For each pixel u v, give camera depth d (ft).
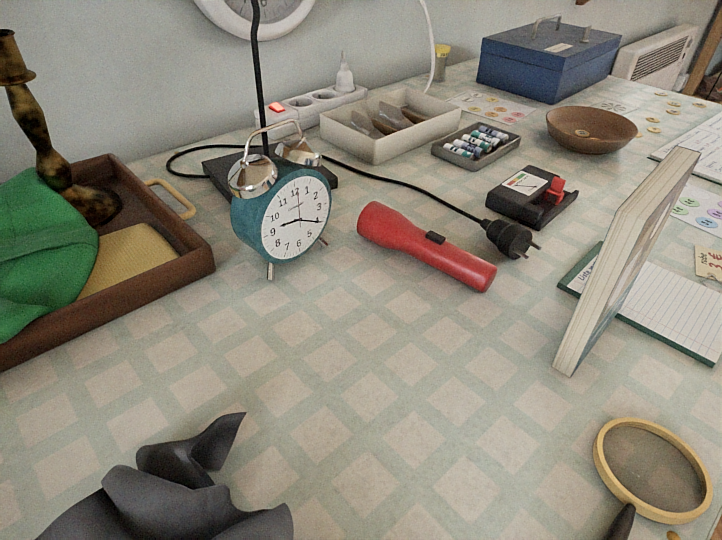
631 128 2.406
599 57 3.060
